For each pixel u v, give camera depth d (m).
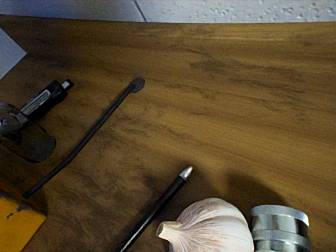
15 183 0.339
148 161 0.273
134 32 0.286
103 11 0.343
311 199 0.195
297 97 0.230
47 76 0.466
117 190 0.269
